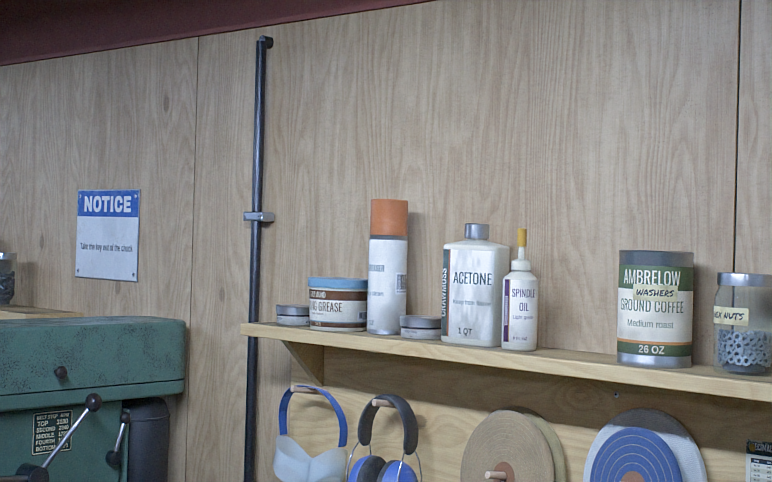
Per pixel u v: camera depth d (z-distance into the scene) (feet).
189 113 7.817
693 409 5.168
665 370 4.844
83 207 8.645
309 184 6.998
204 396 7.633
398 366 6.378
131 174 8.257
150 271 8.074
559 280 5.751
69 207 8.794
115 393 7.151
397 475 6.007
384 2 6.574
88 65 8.665
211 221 7.629
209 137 7.665
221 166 7.573
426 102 6.375
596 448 5.412
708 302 5.204
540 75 5.858
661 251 4.945
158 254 8.016
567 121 5.741
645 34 5.454
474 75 6.149
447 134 6.267
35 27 9.537
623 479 5.211
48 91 9.037
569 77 5.739
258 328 6.540
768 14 5.045
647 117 5.437
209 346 7.611
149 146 8.118
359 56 6.736
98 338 7.048
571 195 5.714
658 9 5.411
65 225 8.826
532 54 5.895
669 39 5.368
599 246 5.598
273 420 7.167
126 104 8.320
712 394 4.656
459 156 6.206
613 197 5.551
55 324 6.948
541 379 5.728
